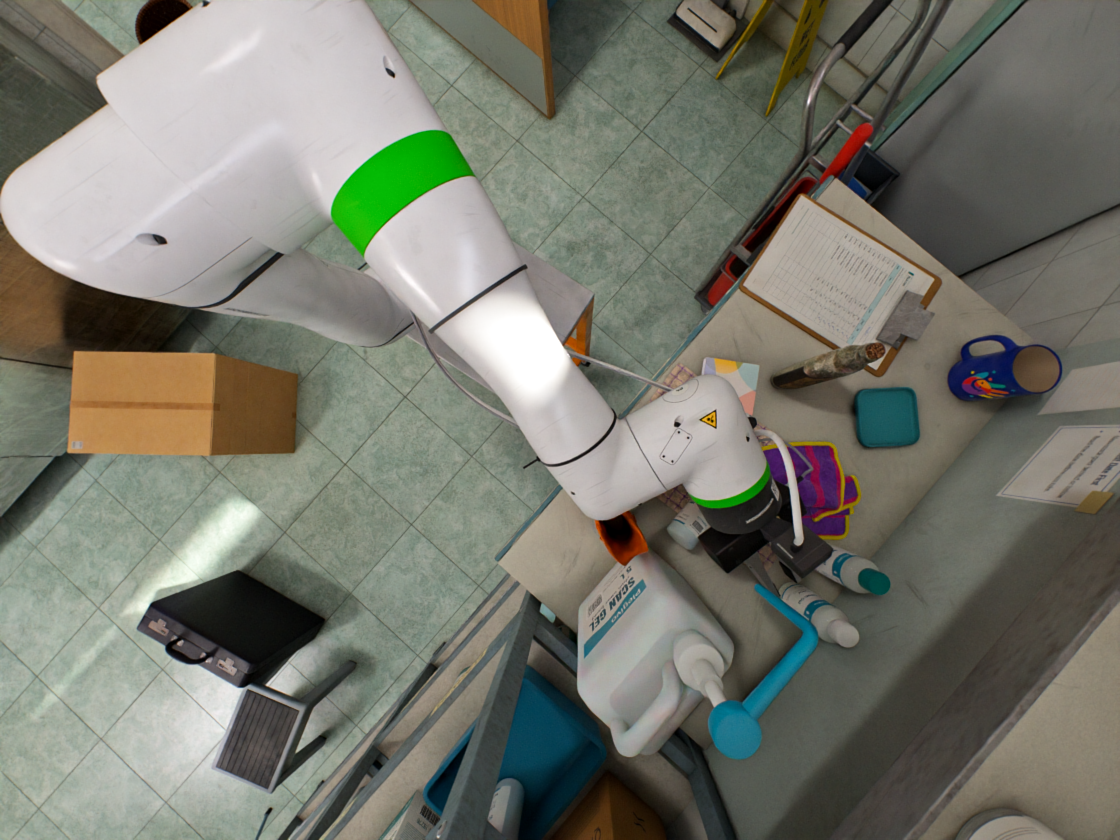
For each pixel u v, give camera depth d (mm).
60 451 1420
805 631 305
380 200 256
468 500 1534
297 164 249
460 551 1527
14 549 1560
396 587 1527
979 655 438
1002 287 935
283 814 1504
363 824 619
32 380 1208
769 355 673
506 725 384
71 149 222
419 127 256
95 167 223
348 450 1549
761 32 1579
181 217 245
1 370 1133
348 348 1563
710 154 1565
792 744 539
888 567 616
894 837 274
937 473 661
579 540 668
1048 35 692
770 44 1576
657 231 1558
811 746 516
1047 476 517
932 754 290
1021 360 608
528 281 332
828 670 574
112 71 215
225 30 212
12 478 1356
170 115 216
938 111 877
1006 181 891
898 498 661
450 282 286
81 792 1521
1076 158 786
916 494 661
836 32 1423
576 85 1585
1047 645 281
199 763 1517
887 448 664
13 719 1536
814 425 668
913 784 286
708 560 663
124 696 1531
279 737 1270
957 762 275
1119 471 454
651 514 668
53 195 223
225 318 1577
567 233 1564
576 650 644
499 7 1280
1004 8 704
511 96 1588
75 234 230
